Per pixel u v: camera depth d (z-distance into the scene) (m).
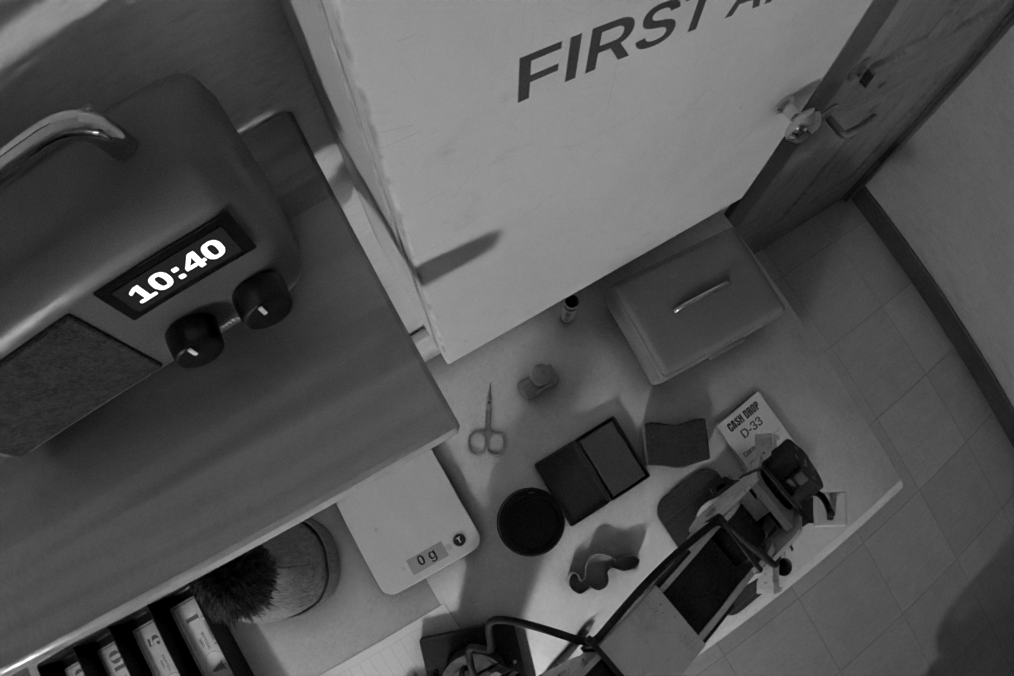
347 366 0.308
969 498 1.711
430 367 0.931
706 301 0.876
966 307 1.768
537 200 0.337
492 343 0.943
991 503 1.701
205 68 0.298
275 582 0.661
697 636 0.434
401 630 0.807
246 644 0.795
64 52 0.233
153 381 0.305
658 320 0.867
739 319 0.867
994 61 1.246
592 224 0.420
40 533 0.276
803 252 2.001
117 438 0.294
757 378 0.923
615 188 0.384
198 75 0.299
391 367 0.307
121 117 0.211
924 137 1.621
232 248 0.234
